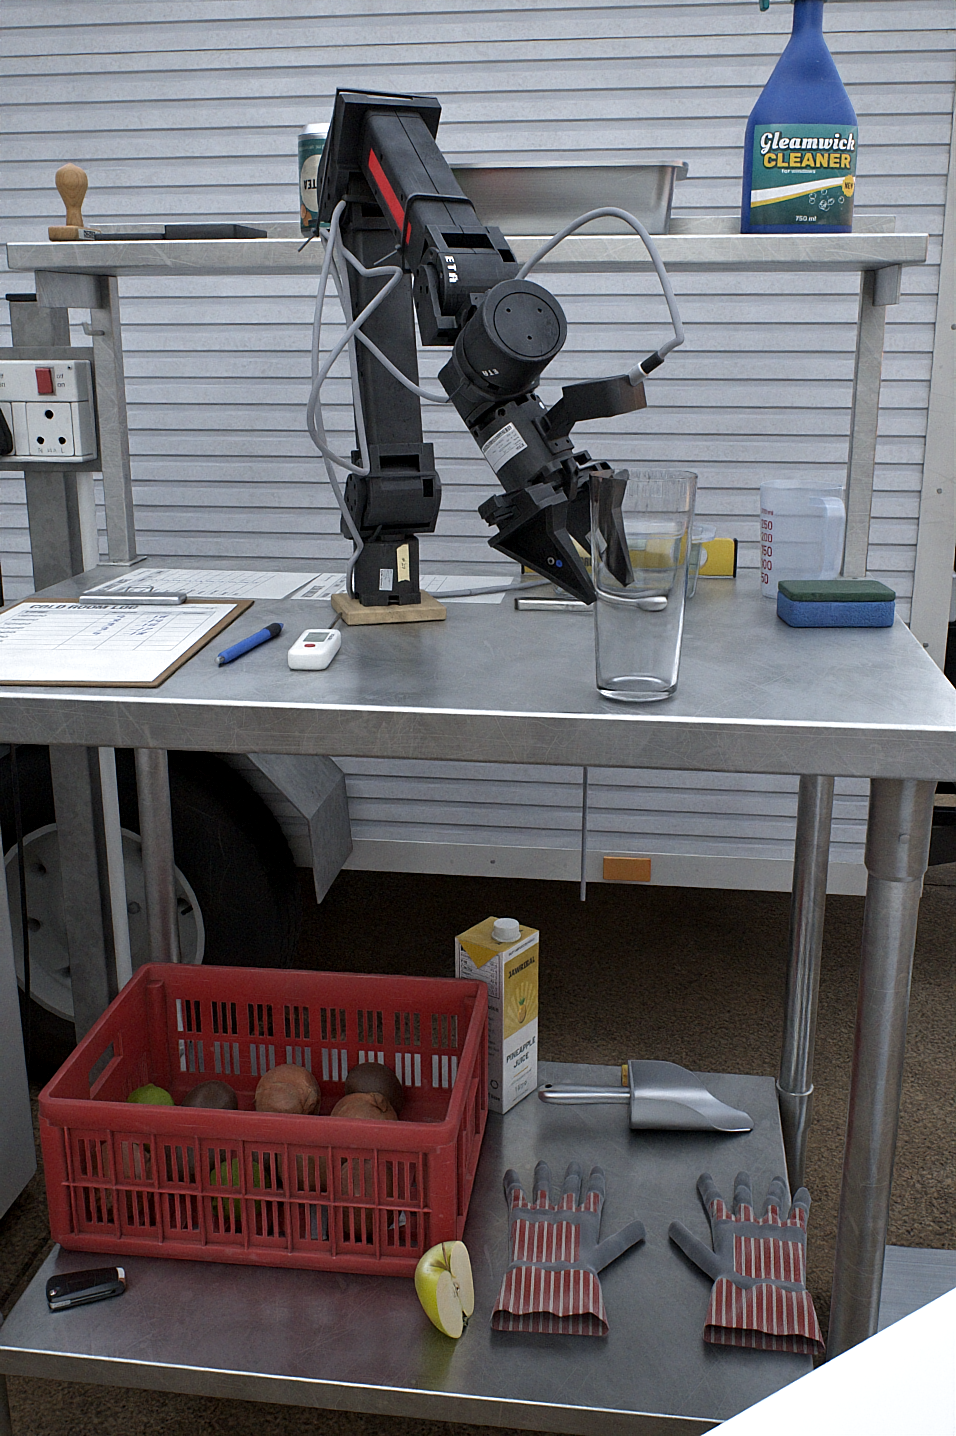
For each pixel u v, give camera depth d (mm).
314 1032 1560
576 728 960
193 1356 1201
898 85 1696
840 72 1699
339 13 1759
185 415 1931
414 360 1212
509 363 931
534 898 2762
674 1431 1137
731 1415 1134
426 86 1769
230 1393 1189
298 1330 1232
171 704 997
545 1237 1327
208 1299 1272
